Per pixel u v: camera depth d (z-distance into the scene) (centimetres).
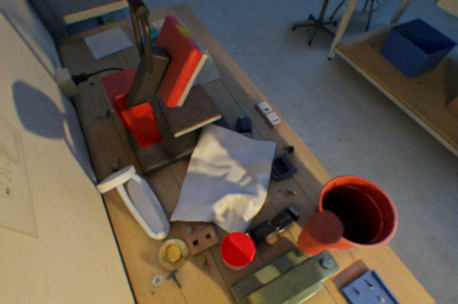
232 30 255.8
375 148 183.6
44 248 36.2
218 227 68.8
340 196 65.3
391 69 200.3
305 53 236.7
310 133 191.0
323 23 246.5
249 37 249.7
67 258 40.9
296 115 199.8
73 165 63.7
